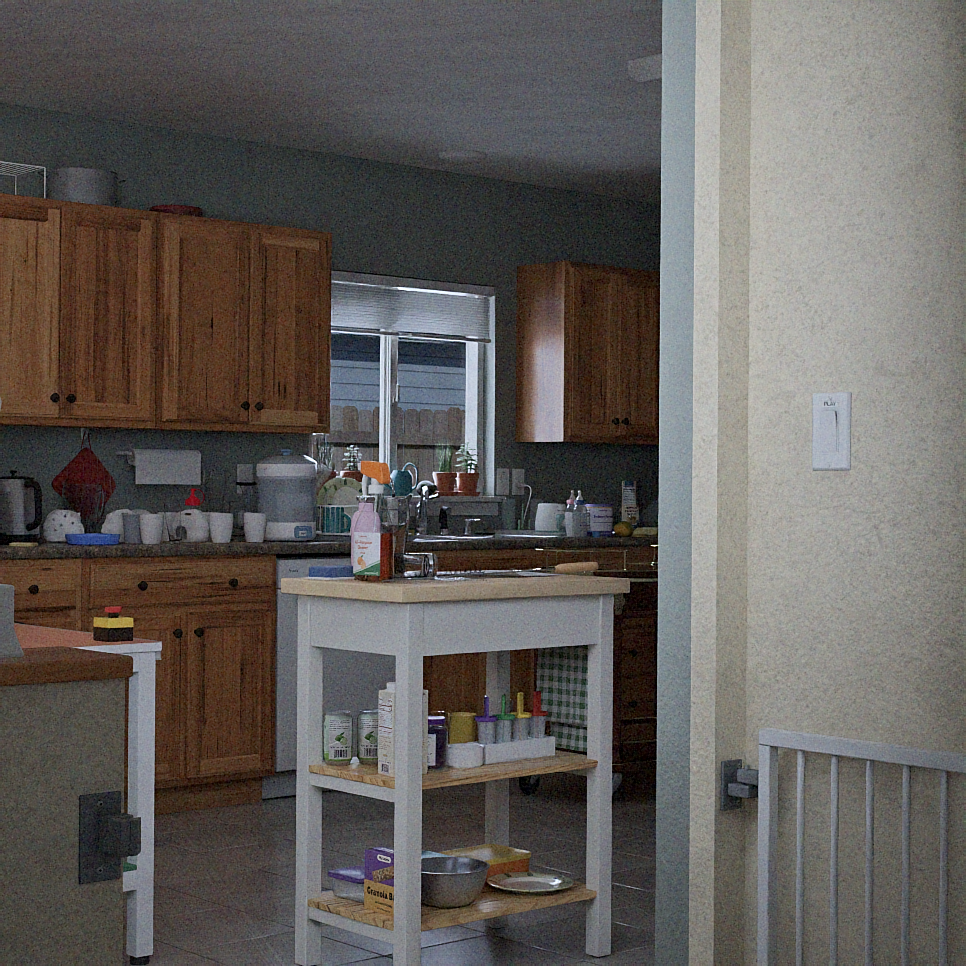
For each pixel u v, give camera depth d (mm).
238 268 6749
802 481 2764
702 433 2820
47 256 6246
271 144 7235
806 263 2761
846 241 2706
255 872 5366
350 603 4190
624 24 5321
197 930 4662
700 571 2821
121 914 2130
